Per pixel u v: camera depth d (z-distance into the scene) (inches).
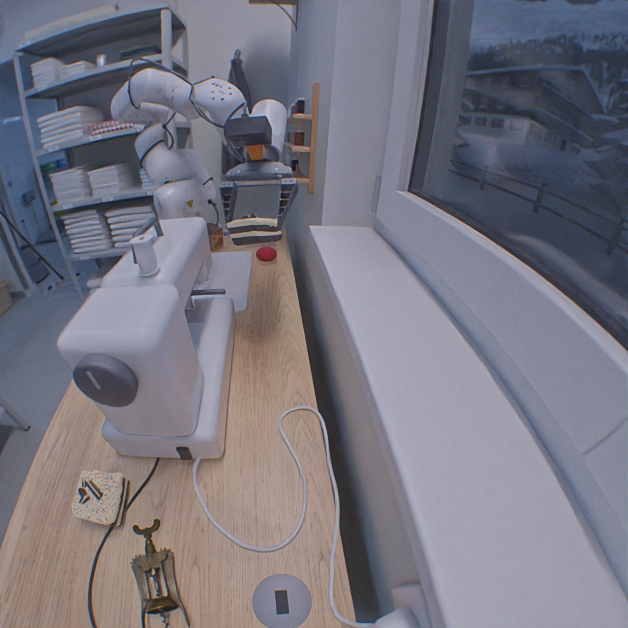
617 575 3.40
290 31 46.20
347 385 17.56
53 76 33.12
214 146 62.86
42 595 6.89
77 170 48.39
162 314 10.50
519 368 8.55
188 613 8.44
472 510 6.10
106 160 58.80
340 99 17.37
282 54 49.93
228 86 15.70
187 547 11.18
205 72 50.21
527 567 4.48
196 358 14.75
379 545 11.18
